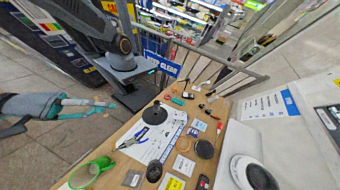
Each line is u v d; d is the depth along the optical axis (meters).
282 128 0.323
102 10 0.399
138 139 0.426
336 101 0.261
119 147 0.386
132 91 1.151
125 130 0.438
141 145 0.414
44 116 0.167
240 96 0.735
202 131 0.517
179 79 0.777
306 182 0.208
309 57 0.460
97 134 0.984
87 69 1.037
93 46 0.478
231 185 0.241
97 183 0.315
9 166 0.723
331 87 0.292
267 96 0.483
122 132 0.430
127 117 1.168
